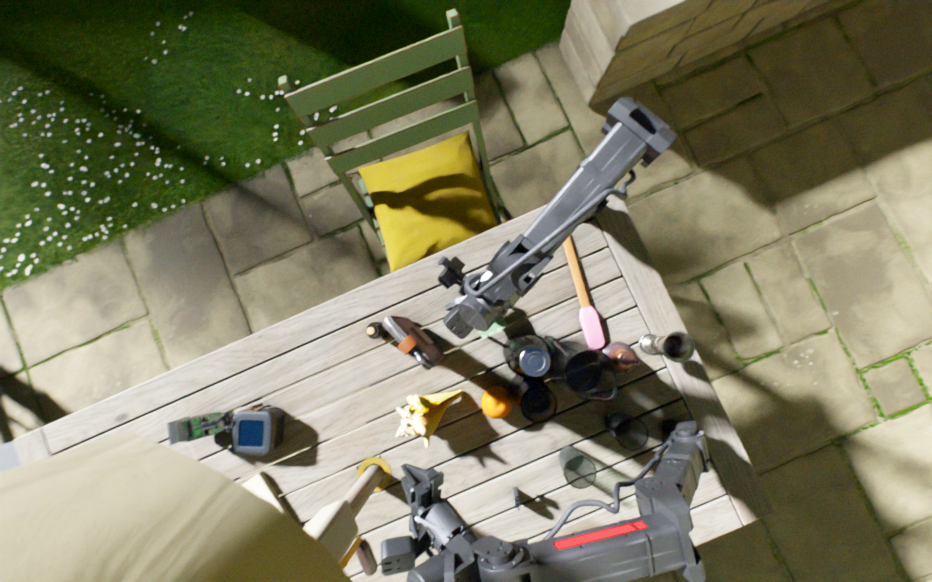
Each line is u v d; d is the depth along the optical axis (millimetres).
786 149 1639
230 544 251
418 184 1132
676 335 769
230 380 934
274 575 251
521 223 925
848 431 1556
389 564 529
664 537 482
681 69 1683
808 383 1574
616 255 909
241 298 1715
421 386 912
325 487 907
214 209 1744
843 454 1555
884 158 1618
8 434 1723
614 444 882
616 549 477
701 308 1613
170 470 285
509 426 896
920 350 1563
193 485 280
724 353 1598
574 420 890
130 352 1720
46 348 1740
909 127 1621
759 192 1632
